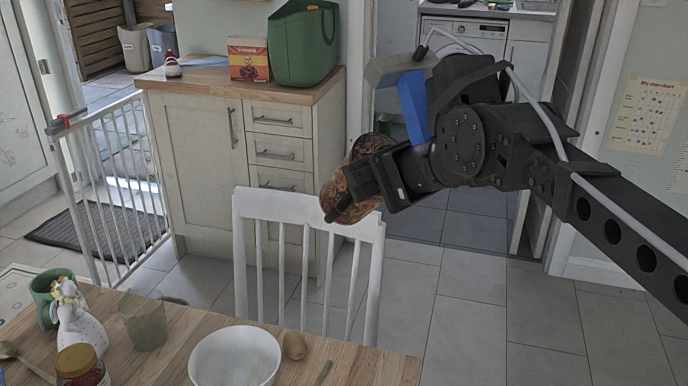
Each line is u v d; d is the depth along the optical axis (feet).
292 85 5.767
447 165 1.436
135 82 6.148
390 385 2.721
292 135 6.047
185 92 6.016
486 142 1.274
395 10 11.275
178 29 7.211
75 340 2.745
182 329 3.074
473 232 8.431
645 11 5.490
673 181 6.299
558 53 6.223
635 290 7.123
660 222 0.874
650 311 6.742
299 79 5.652
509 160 1.179
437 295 7.017
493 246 8.075
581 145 6.416
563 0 5.926
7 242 8.027
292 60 5.534
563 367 5.886
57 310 2.657
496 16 10.686
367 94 6.915
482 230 8.487
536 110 1.211
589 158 1.108
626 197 0.953
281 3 6.607
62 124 5.459
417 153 1.697
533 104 1.234
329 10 5.839
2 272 7.291
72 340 2.740
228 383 2.693
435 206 9.178
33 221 8.593
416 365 2.845
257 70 5.908
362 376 2.774
